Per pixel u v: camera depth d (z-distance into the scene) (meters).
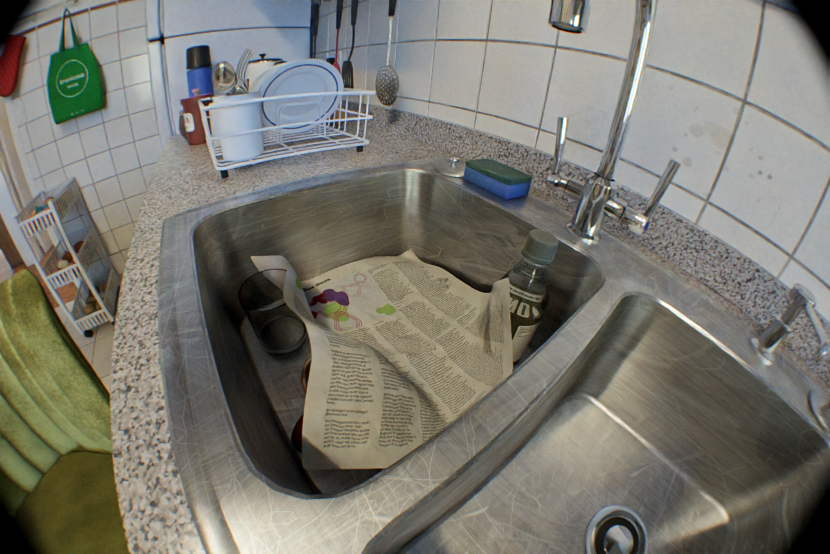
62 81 0.596
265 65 0.709
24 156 0.627
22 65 0.409
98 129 0.891
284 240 0.408
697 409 0.227
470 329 0.399
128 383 0.135
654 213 0.334
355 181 0.437
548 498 0.244
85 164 0.920
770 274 0.215
